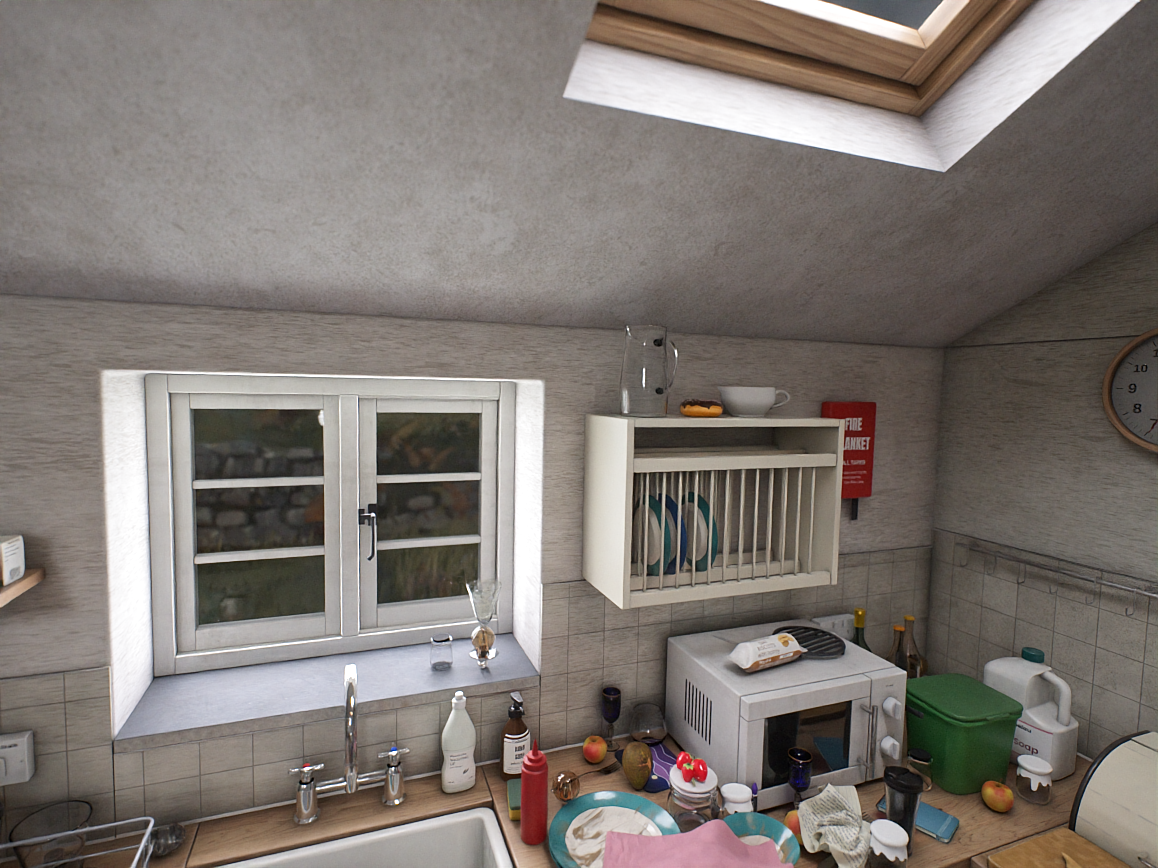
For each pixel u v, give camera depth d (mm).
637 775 1406
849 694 1402
